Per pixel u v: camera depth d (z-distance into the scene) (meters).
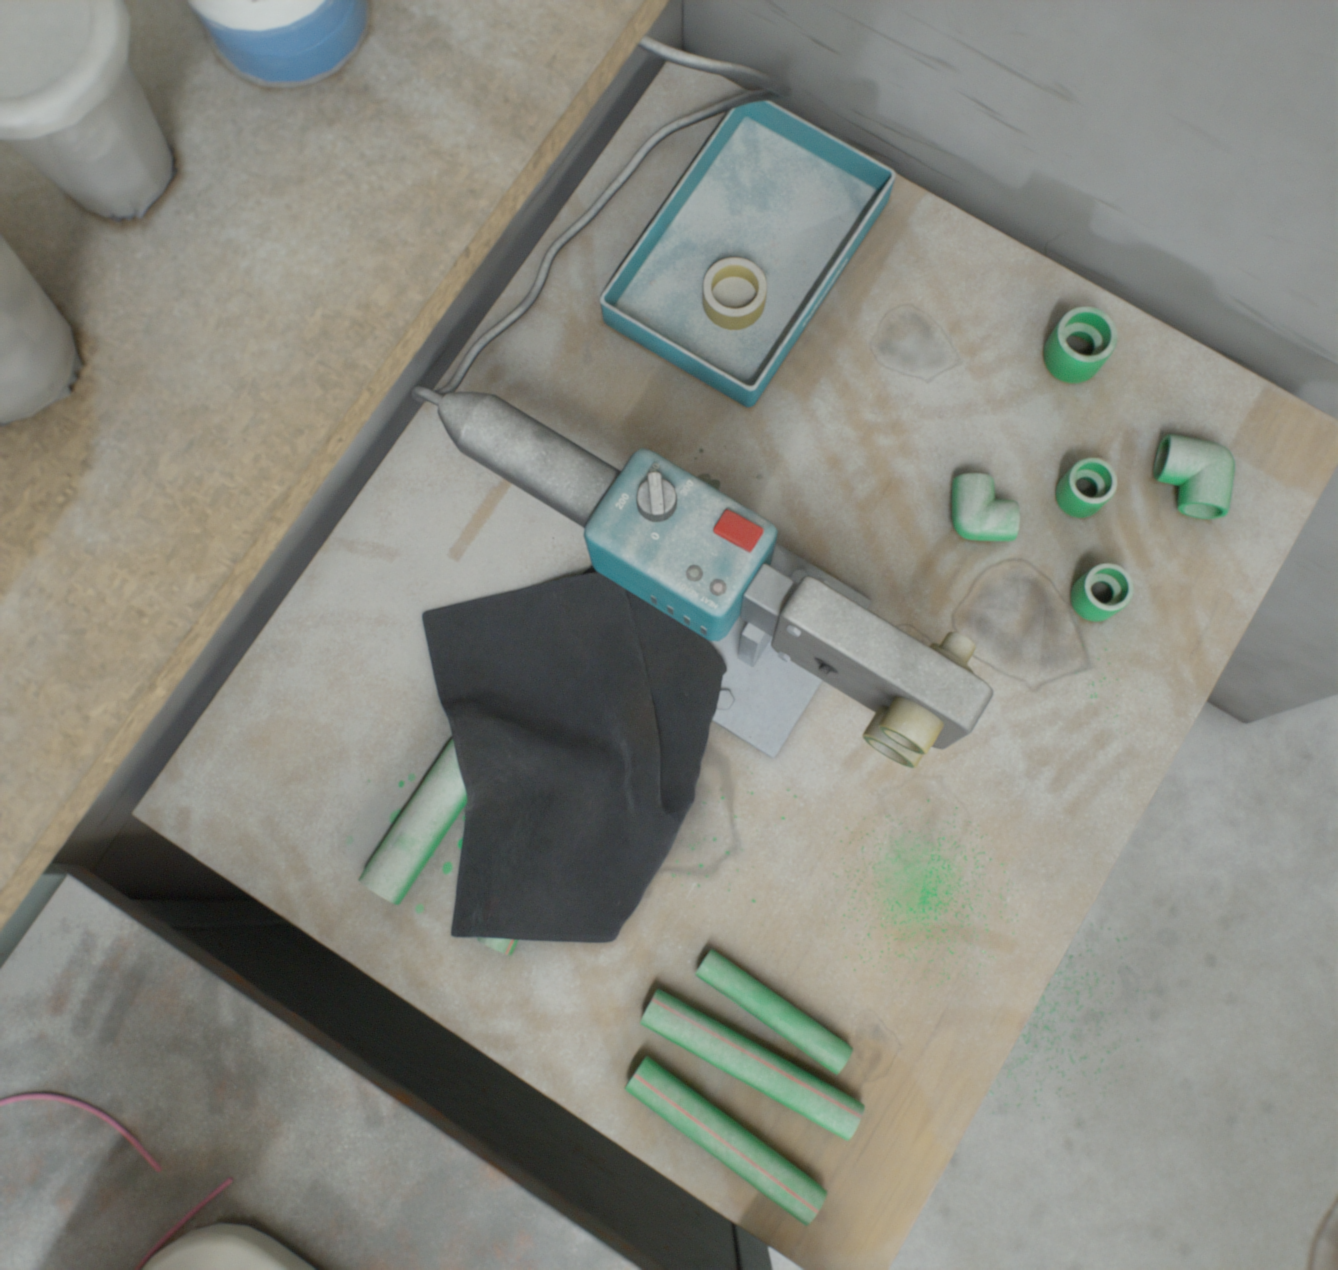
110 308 0.424
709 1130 0.820
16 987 0.807
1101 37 0.806
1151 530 0.923
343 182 0.433
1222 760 1.688
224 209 0.431
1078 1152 1.591
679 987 0.862
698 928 0.870
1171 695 0.899
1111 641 0.907
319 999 1.025
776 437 0.940
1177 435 0.910
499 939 0.845
